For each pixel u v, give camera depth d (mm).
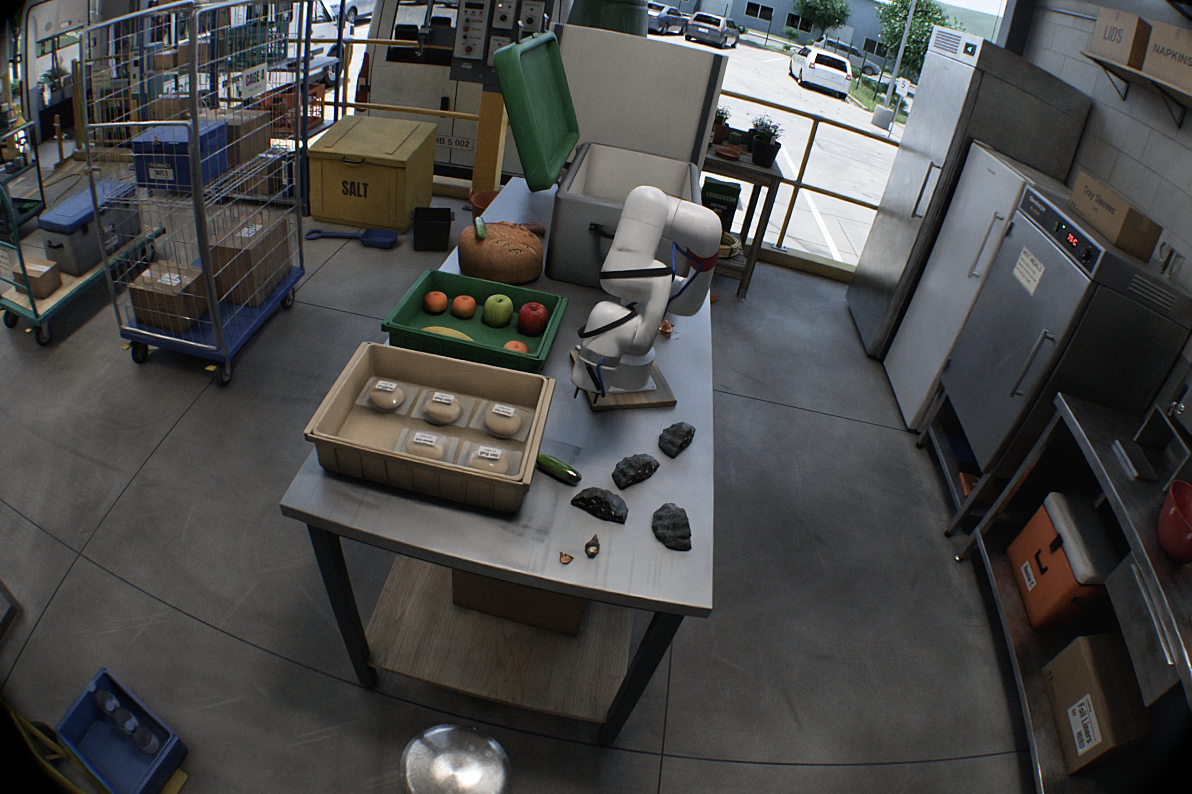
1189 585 1088
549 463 1198
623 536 1119
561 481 1203
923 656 1901
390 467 1067
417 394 1308
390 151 3477
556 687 1503
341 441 1044
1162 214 1858
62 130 5109
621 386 1426
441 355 1392
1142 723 1181
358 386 1246
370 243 3552
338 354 2725
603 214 1688
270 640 1575
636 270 1073
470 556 1023
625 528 1135
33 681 1098
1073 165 2592
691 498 1223
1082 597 1654
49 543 1514
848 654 1895
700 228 1128
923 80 3057
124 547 1641
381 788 1305
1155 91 1762
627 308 1119
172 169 1935
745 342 3406
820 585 2137
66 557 1507
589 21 3045
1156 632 1021
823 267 4297
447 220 3749
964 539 2417
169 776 1085
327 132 3603
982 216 2476
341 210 3691
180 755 1140
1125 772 1216
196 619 1541
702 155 2331
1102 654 1435
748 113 12175
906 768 1526
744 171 3365
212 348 2239
